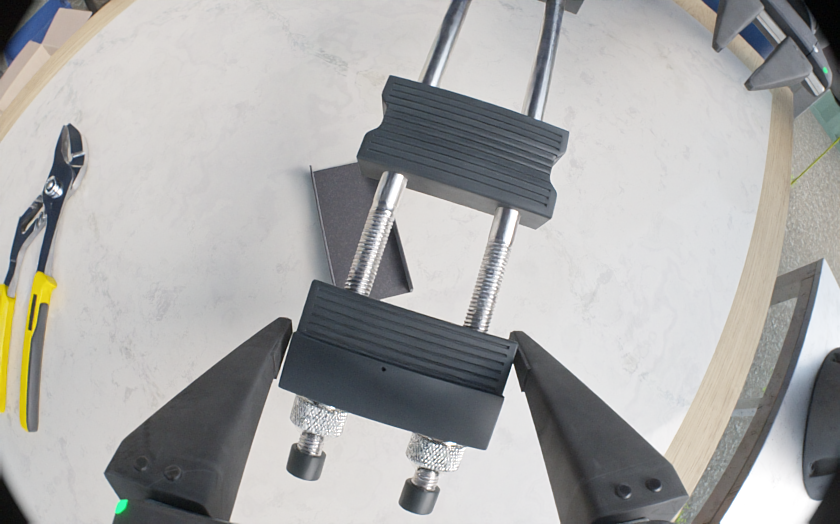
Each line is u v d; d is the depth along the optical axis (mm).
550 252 267
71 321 219
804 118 1608
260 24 299
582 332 255
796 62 160
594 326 256
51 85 268
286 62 289
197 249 244
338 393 136
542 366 136
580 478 87
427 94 155
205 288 238
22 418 176
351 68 291
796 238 1308
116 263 234
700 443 242
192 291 236
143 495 71
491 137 154
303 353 137
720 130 326
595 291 263
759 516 295
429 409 136
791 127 362
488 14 324
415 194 268
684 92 332
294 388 136
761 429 344
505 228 154
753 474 309
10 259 210
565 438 102
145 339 224
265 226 252
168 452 80
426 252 258
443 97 156
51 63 277
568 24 334
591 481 85
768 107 359
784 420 330
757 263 290
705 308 270
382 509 214
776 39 177
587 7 348
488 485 224
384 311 145
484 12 325
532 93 163
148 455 78
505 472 227
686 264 277
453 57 304
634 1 368
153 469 74
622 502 78
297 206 258
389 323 144
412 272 254
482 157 152
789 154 344
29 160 245
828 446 281
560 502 94
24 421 176
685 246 282
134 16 297
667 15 372
